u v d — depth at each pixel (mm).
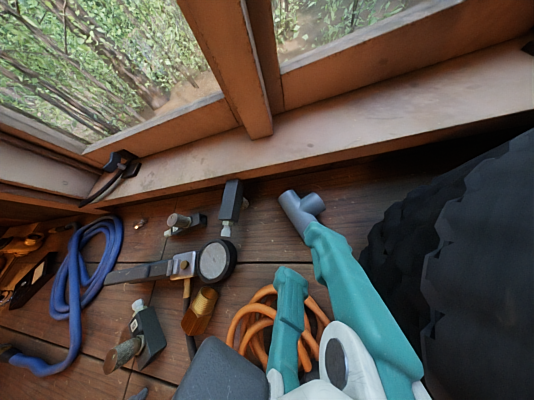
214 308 206
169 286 245
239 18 105
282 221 226
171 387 183
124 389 200
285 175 257
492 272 57
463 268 63
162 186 254
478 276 59
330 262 59
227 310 199
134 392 195
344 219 198
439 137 151
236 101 165
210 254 215
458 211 74
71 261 323
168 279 251
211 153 247
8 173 246
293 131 204
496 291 54
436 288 67
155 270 205
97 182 352
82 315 281
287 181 254
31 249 441
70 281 294
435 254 72
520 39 151
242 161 213
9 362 270
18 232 568
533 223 56
